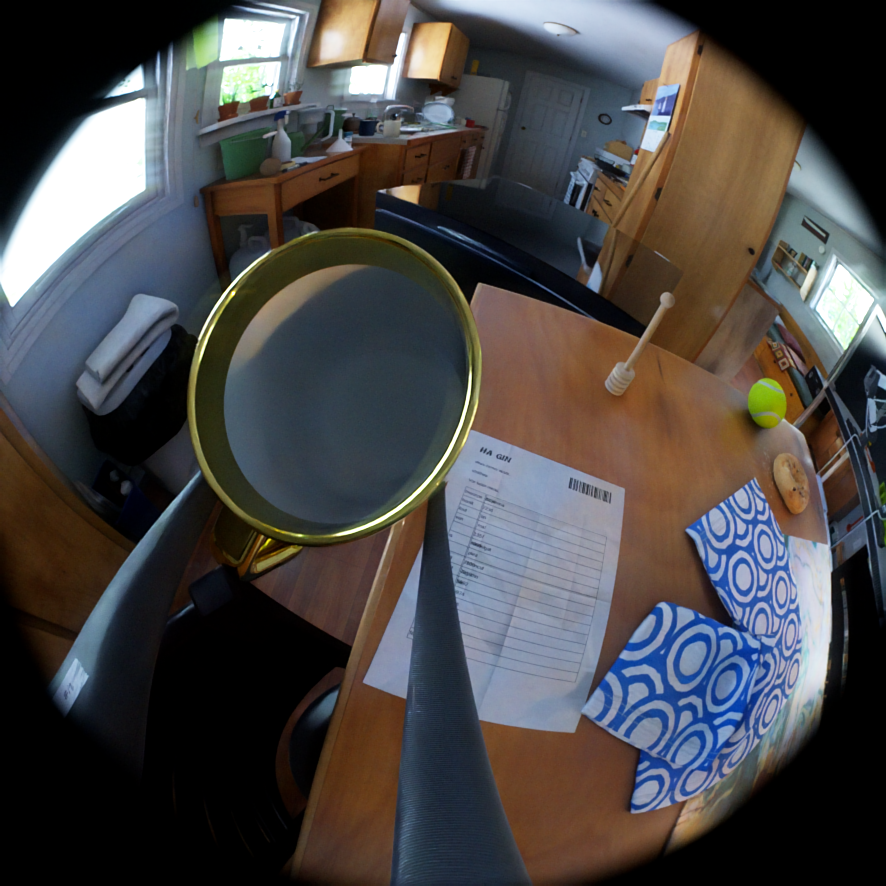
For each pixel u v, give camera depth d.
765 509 0.240
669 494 0.240
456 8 0.853
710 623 0.161
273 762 0.225
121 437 0.612
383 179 1.363
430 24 1.037
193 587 0.112
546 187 3.969
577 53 1.473
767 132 0.325
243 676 0.162
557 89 2.581
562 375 0.298
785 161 0.371
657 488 0.242
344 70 1.028
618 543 0.210
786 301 2.391
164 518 0.068
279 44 0.510
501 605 0.179
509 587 0.186
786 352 2.016
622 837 0.058
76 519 0.408
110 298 0.623
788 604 0.173
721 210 0.789
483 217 0.665
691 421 0.297
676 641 0.160
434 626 0.057
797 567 0.203
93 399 0.490
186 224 0.843
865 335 0.515
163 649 0.092
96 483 0.674
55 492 0.339
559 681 0.154
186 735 0.105
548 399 0.277
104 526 0.538
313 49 0.660
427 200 0.695
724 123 0.444
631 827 0.064
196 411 0.079
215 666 0.130
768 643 0.126
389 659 0.153
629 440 0.266
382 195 0.713
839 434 1.310
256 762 0.189
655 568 0.202
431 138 1.394
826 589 0.180
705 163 0.663
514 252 0.596
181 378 0.798
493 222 0.654
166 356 0.723
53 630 0.203
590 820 0.080
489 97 2.479
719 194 0.738
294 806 0.437
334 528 0.078
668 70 0.452
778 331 2.362
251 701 0.188
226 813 0.079
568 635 0.171
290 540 0.072
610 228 0.844
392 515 0.072
